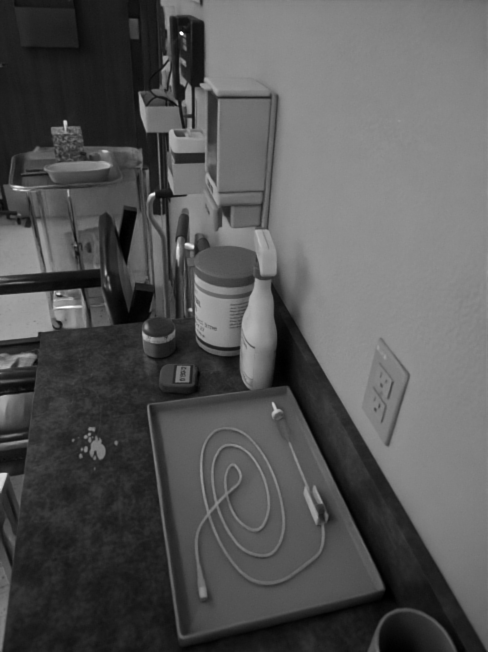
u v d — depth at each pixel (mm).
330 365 777
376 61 562
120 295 1280
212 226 1005
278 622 579
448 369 491
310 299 831
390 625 515
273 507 708
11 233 3452
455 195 456
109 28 3099
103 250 1382
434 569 541
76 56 3145
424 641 517
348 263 681
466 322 459
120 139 3470
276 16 852
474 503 473
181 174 1462
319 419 793
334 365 762
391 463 621
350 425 710
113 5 3038
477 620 487
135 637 566
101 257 1358
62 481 732
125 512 695
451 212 463
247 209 994
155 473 751
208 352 996
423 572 538
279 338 955
